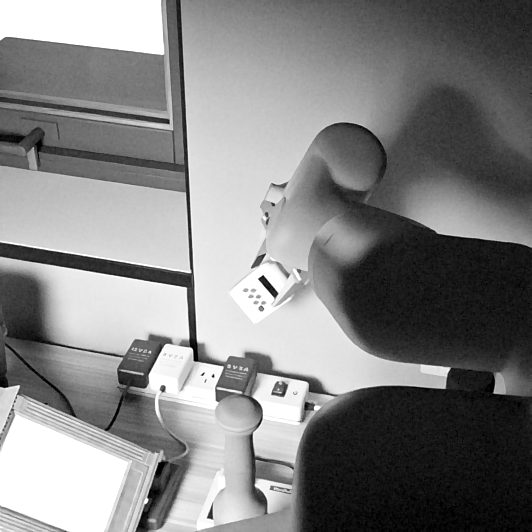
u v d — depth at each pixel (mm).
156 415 1273
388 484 472
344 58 1045
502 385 1247
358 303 557
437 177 1099
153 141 1430
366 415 486
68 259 1298
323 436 482
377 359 1274
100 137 1449
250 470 915
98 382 1324
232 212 1197
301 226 805
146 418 1268
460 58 1013
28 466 1039
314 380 1323
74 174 1467
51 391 1307
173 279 1272
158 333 1345
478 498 480
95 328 1370
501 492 481
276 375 1335
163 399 1290
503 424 496
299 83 1075
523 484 484
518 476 484
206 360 1352
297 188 828
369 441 477
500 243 589
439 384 1272
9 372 1337
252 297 1130
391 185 1120
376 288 553
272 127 1115
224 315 1297
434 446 480
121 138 1441
